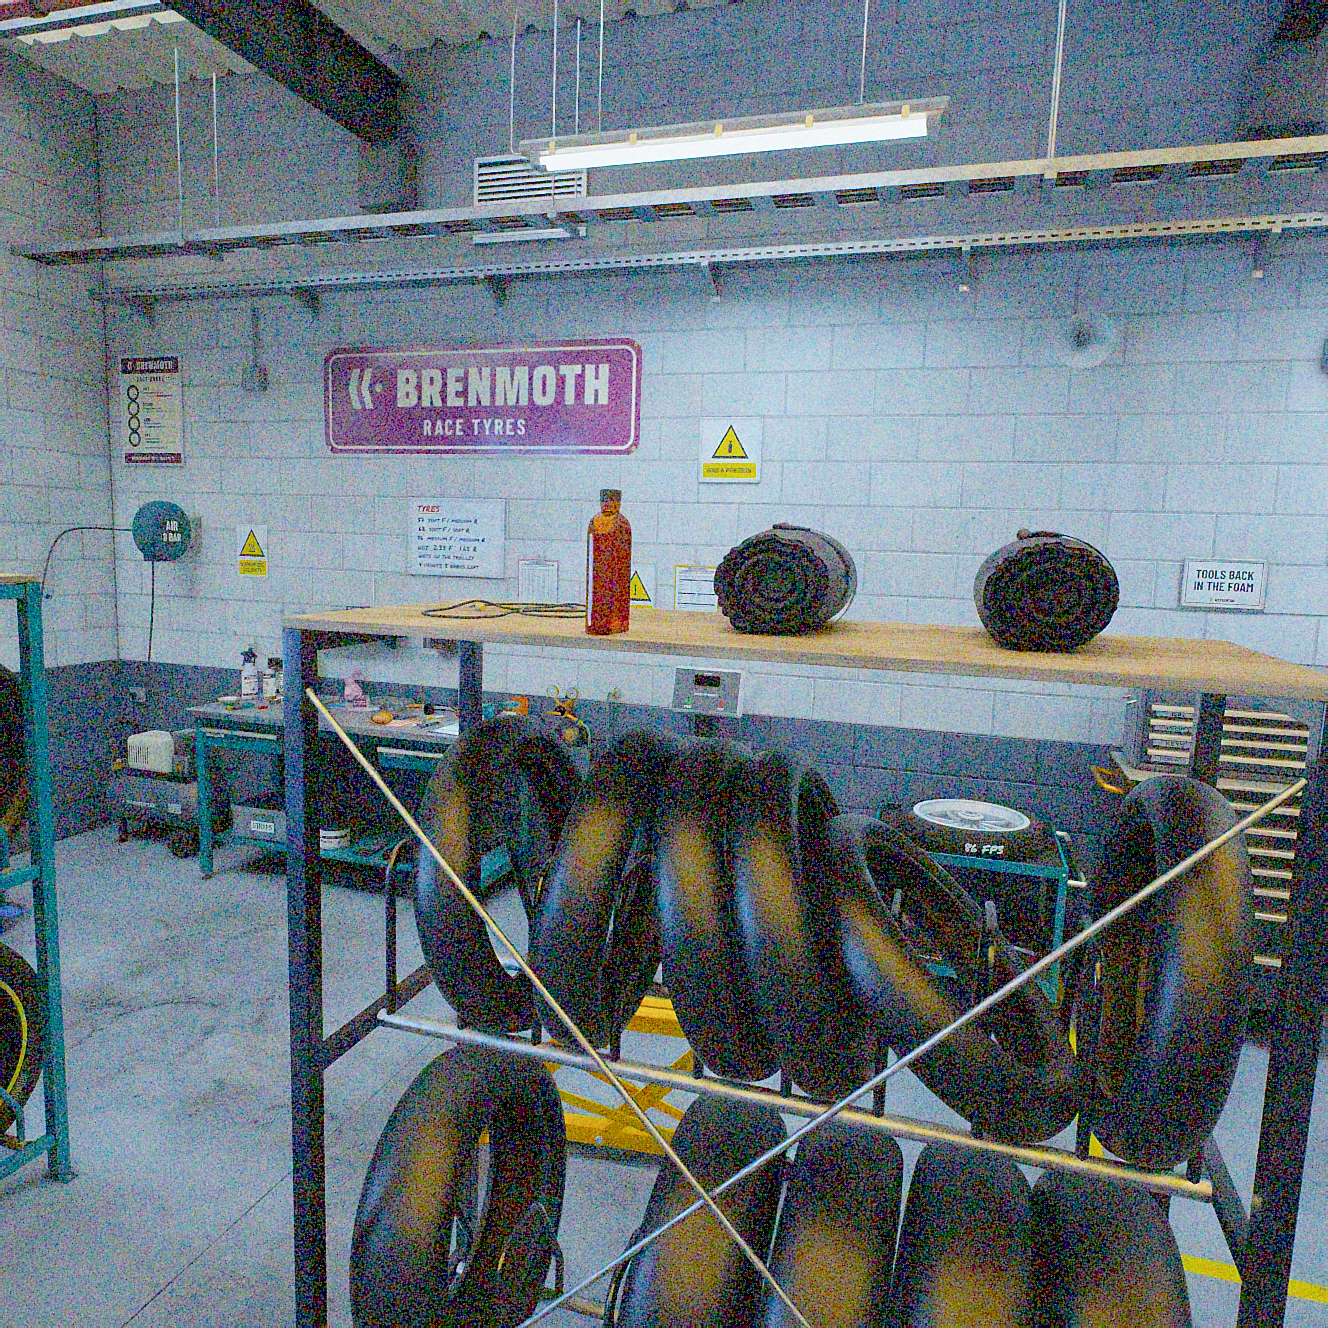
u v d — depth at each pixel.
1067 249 3.821
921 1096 3.142
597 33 4.376
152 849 5.282
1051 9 3.807
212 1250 2.374
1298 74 3.450
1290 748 3.459
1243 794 3.435
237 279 5.122
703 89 4.258
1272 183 3.645
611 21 4.353
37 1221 2.453
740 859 1.446
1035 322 3.953
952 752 4.253
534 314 4.626
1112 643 1.509
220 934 4.212
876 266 4.119
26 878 2.450
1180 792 1.410
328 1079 3.128
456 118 4.635
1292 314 3.673
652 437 4.514
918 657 1.227
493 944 4.200
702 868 1.444
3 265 4.845
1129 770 3.642
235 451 5.253
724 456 4.411
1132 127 3.766
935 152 3.997
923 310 4.081
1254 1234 1.177
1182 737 3.564
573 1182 2.668
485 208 4.057
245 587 5.337
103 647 5.572
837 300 4.184
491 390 4.726
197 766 4.791
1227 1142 2.948
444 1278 1.675
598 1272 1.488
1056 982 3.541
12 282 4.896
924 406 4.124
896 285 4.103
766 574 1.451
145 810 5.246
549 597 4.762
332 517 5.109
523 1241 2.176
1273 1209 1.156
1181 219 3.751
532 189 4.549
